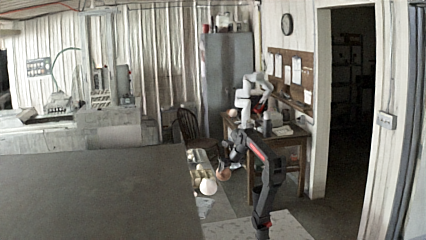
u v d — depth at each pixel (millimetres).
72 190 673
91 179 731
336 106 5857
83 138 3794
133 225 545
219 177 1662
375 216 2476
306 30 3482
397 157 2154
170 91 5674
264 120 3447
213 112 5446
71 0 3981
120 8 5166
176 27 5425
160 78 5588
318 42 3229
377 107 2365
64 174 757
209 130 5508
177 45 5504
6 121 4057
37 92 5217
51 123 4176
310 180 3687
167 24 5378
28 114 4449
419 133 2080
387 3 2084
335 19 5889
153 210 596
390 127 2156
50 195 646
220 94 5394
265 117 3432
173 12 5349
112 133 933
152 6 5260
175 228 536
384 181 2350
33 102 5246
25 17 4827
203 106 5846
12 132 4024
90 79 4100
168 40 5442
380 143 2394
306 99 3606
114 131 932
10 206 585
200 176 2293
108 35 3737
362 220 2635
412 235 2271
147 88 5588
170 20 5376
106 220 558
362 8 5937
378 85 2323
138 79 5520
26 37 4944
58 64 5182
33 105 5258
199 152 2763
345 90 6286
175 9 5344
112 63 3829
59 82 5262
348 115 6114
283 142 3532
